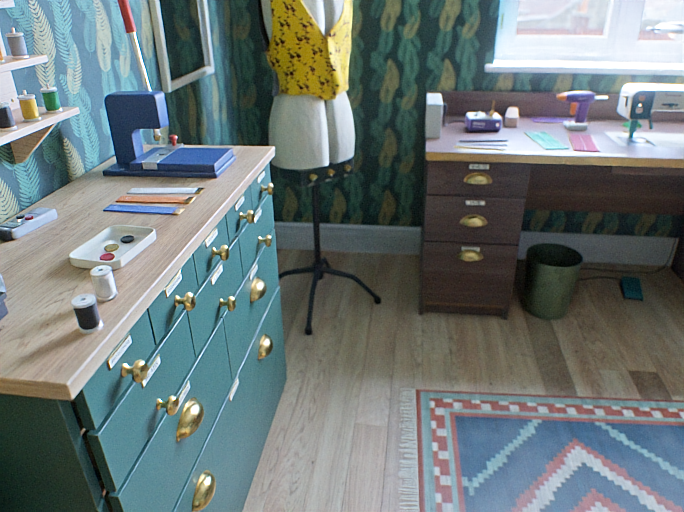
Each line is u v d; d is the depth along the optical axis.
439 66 2.425
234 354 1.278
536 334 2.203
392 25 2.371
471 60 2.394
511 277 2.179
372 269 2.725
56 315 0.758
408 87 2.487
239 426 1.341
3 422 0.689
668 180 2.456
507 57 2.511
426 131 2.116
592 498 1.490
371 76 2.486
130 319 0.767
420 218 2.784
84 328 0.713
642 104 1.961
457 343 2.160
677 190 2.471
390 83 2.489
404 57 2.428
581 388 1.905
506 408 1.819
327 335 2.227
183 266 0.966
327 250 2.926
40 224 1.039
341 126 2.050
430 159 1.976
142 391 0.831
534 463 1.607
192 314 1.016
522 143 2.043
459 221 2.097
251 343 1.423
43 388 0.633
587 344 2.134
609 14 2.380
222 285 1.174
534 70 2.346
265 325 1.548
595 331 2.212
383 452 1.667
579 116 2.198
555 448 1.657
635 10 2.350
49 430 0.683
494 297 2.233
